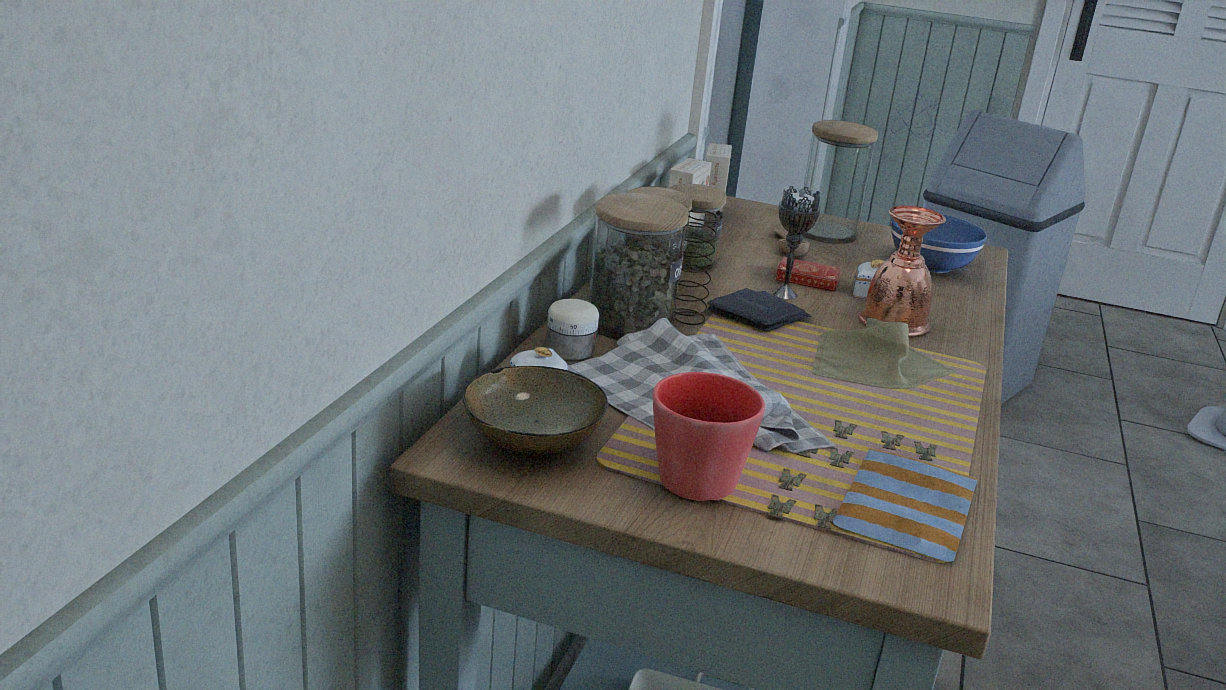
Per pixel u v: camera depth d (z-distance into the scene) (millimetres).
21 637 680
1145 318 4185
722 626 1057
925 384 1345
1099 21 3913
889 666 1004
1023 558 2637
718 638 1064
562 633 1926
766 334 1439
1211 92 3893
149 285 721
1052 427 3281
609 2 1458
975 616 941
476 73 1120
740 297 1512
